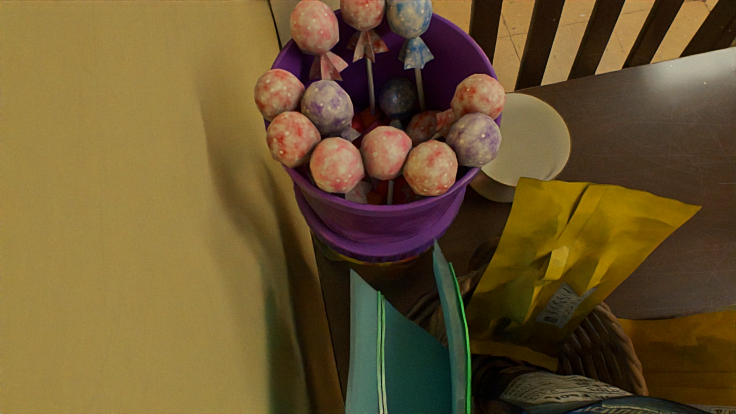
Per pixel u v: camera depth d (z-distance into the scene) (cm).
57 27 12.0
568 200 25.0
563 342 37.2
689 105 48.2
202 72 27.5
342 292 42.1
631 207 24.6
